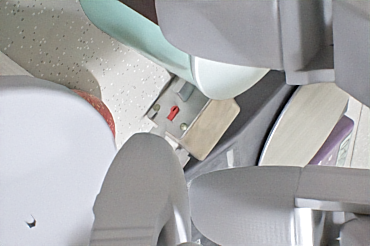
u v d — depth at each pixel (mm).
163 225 129
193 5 155
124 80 403
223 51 157
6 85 182
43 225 228
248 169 188
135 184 138
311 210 174
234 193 182
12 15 306
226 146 507
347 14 134
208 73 302
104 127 225
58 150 212
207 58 162
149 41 306
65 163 218
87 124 217
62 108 202
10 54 318
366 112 836
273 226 178
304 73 154
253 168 187
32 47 327
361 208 168
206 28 156
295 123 571
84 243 256
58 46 341
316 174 179
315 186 175
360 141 888
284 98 541
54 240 238
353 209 169
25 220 221
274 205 176
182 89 426
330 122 648
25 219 220
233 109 469
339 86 145
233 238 186
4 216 208
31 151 201
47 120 199
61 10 329
